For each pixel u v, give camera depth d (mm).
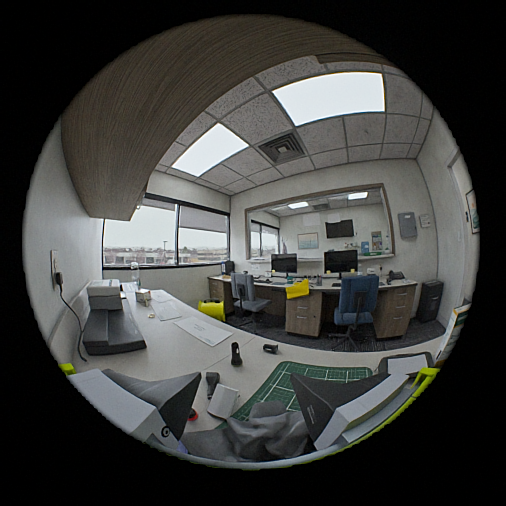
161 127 174
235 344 269
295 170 2179
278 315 2358
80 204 299
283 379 198
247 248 2874
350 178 1732
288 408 113
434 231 776
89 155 131
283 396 147
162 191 1934
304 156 1772
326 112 894
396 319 797
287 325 1627
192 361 256
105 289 341
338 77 404
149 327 380
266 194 2680
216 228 2961
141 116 126
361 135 1049
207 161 1866
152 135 185
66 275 170
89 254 547
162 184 1927
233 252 3119
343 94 582
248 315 2417
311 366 224
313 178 2120
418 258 1002
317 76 478
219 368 244
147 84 67
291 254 2076
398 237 1265
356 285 1008
